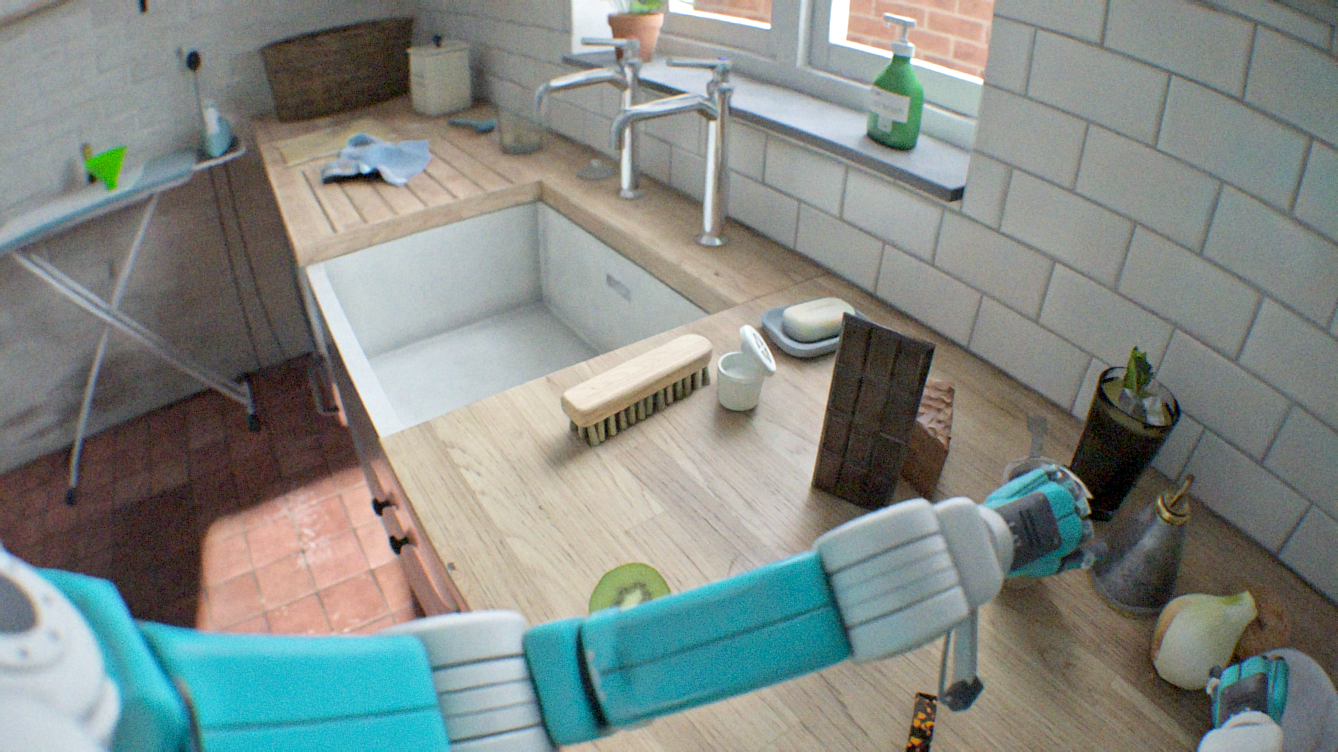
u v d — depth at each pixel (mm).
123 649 134
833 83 1002
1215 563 494
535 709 269
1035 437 496
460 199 1133
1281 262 431
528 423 654
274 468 1831
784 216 975
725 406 684
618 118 804
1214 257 491
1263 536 497
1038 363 703
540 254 1287
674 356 676
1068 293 645
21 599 105
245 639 179
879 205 826
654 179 1228
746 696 426
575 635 291
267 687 173
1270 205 427
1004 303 721
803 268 942
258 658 176
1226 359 507
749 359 655
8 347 1509
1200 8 416
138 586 1391
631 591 453
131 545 1500
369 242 1064
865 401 521
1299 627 412
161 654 147
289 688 181
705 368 704
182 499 1678
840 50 994
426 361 1167
